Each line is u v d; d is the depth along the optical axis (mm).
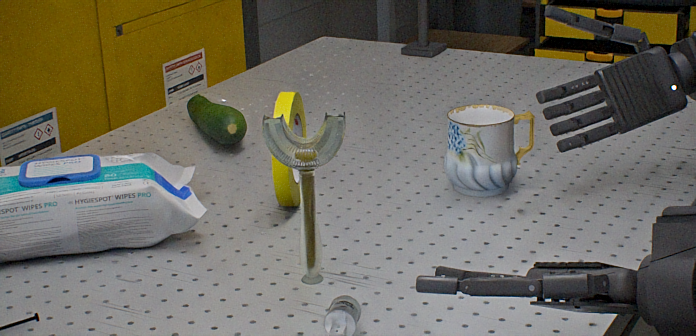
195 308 1067
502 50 4200
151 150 1506
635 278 793
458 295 1073
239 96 1731
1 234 1157
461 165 1294
